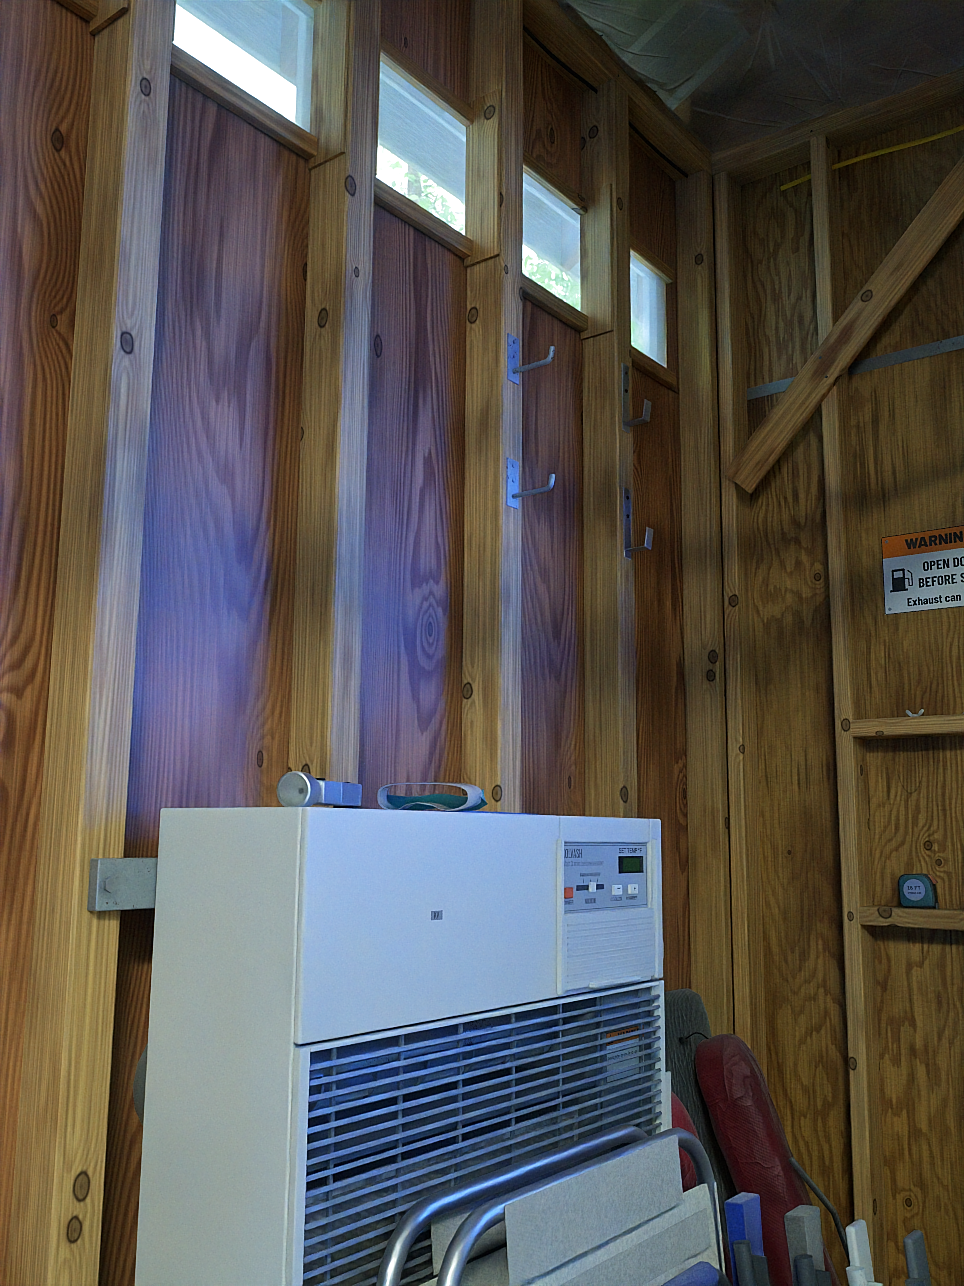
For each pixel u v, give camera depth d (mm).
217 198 1707
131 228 1468
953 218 2487
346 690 1698
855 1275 1493
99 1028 1326
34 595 1411
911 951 2441
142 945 1486
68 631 1400
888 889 2488
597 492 2417
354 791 1477
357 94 1844
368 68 1872
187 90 1680
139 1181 1450
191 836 1351
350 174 1812
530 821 1556
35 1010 1335
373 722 1868
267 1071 1220
